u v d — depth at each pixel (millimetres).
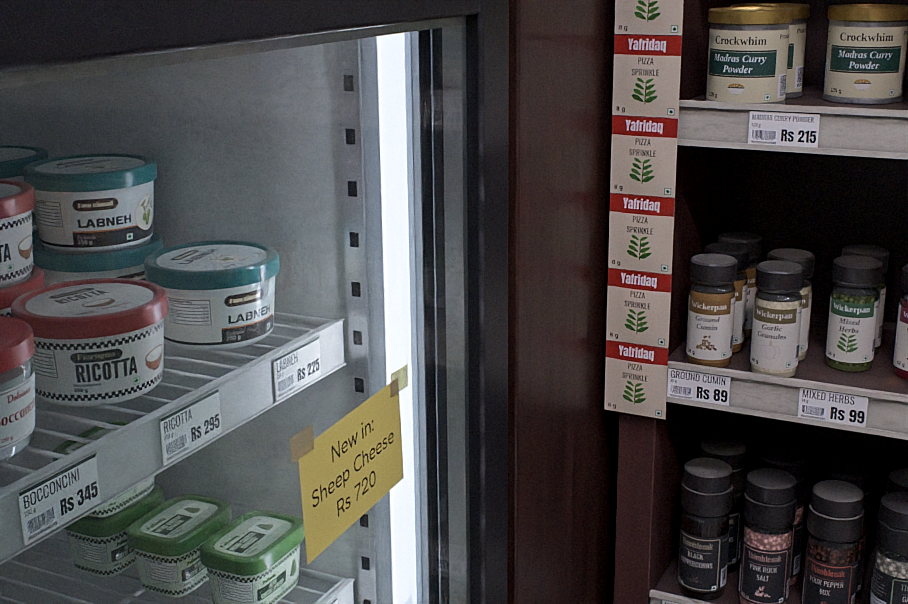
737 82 1066
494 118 859
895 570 1117
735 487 1238
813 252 1305
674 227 1151
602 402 1209
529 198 974
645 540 1214
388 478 794
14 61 459
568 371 1107
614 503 1289
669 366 1147
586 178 1089
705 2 1155
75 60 488
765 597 1184
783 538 1168
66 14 480
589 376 1163
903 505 1111
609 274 1142
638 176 1100
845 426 1085
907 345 1104
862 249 1166
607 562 1291
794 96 1143
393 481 801
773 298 1114
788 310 1100
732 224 1337
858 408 1077
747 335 1236
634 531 1217
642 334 1141
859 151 1017
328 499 727
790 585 1243
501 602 985
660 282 1120
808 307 1154
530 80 947
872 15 1070
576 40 1026
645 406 1159
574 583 1198
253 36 593
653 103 1077
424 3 746
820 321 1291
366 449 763
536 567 1093
